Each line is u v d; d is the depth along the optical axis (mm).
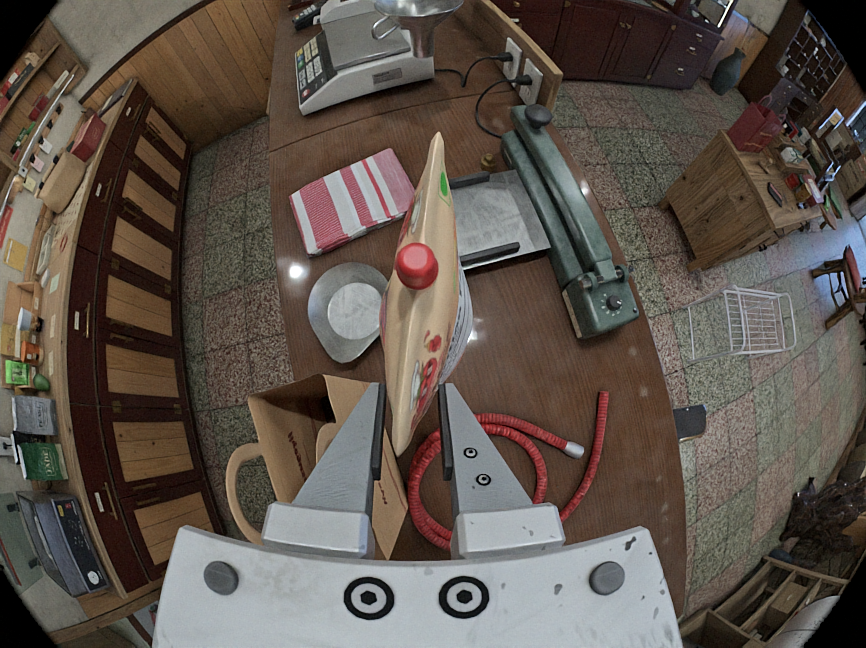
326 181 631
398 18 359
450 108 675
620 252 587
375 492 361
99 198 875
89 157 821
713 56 1533
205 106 1517
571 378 546
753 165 832
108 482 688
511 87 687
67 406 604
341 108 694
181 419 1273
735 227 1029
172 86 1219
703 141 1677
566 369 550
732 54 1287
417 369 83
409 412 79
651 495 490
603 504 496
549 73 510
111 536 574
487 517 64
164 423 1150
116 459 777
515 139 580
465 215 573
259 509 1354
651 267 1499
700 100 1785
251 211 1677
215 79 1360
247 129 1833
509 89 686
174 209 1531
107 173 911
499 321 572
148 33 753
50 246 728
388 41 599
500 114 666
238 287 1586
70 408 619
